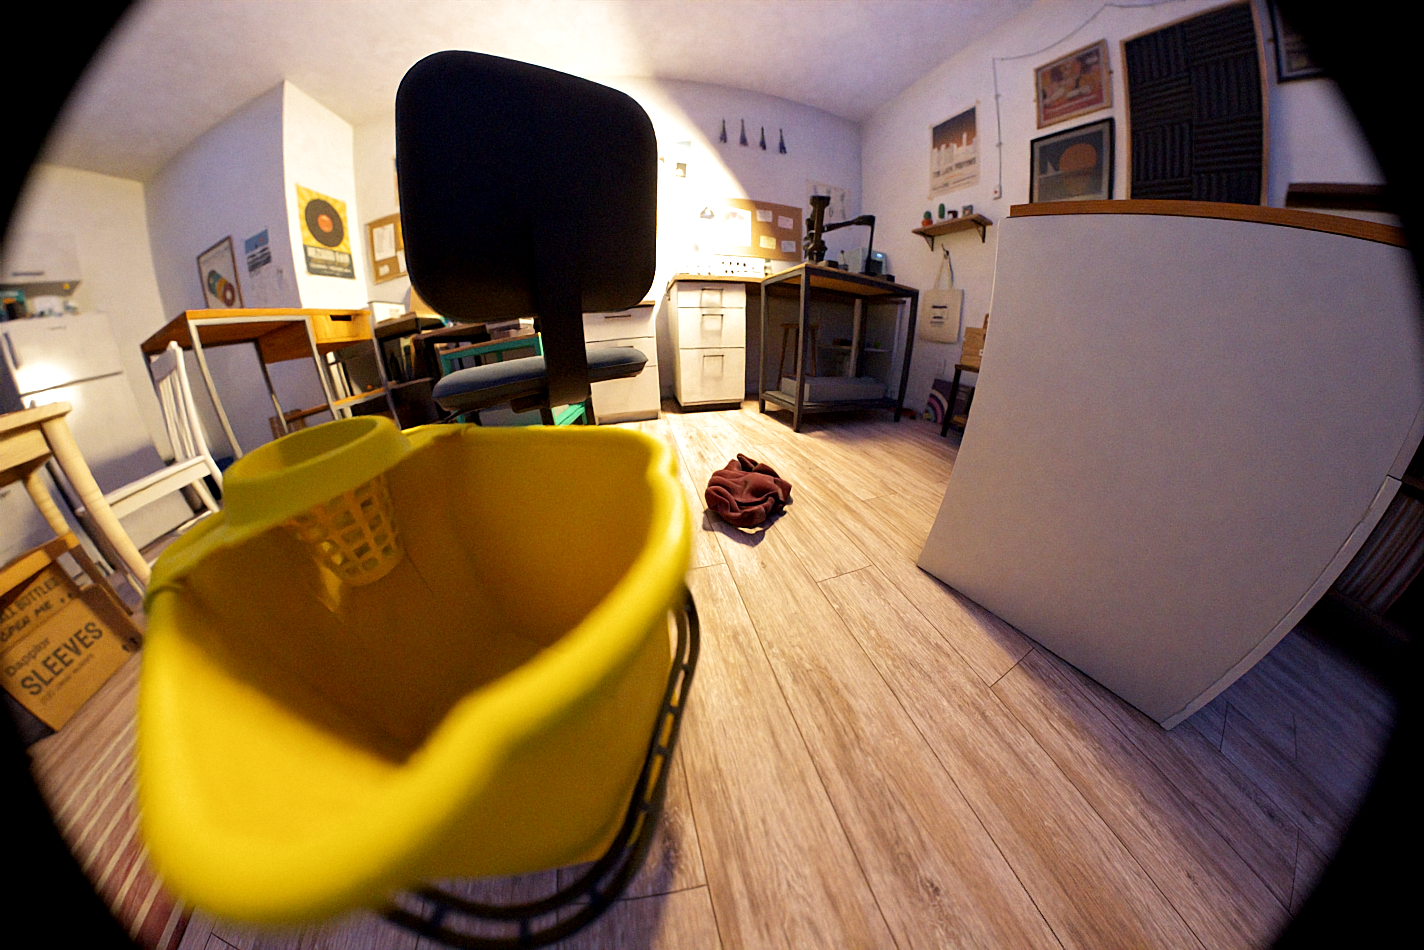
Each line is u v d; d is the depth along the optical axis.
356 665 0.218
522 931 0.057
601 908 0.084
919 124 1.214
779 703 0.383
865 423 1.745
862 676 0.406
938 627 0.463
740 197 1.874
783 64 1.153
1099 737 0.188
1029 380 0.346
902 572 0.613
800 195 1.936
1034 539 0.378
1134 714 0.181
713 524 0.834
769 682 0.417
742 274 1.697
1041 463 0.354
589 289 0.429
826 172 1.866
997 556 0.445
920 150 1.312
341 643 0.208
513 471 0.300
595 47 0.952
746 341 2.421
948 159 1.163
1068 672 0.298
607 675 0.069
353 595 0.240
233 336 0.495
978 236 1.213
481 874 0.053
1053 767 0.190
